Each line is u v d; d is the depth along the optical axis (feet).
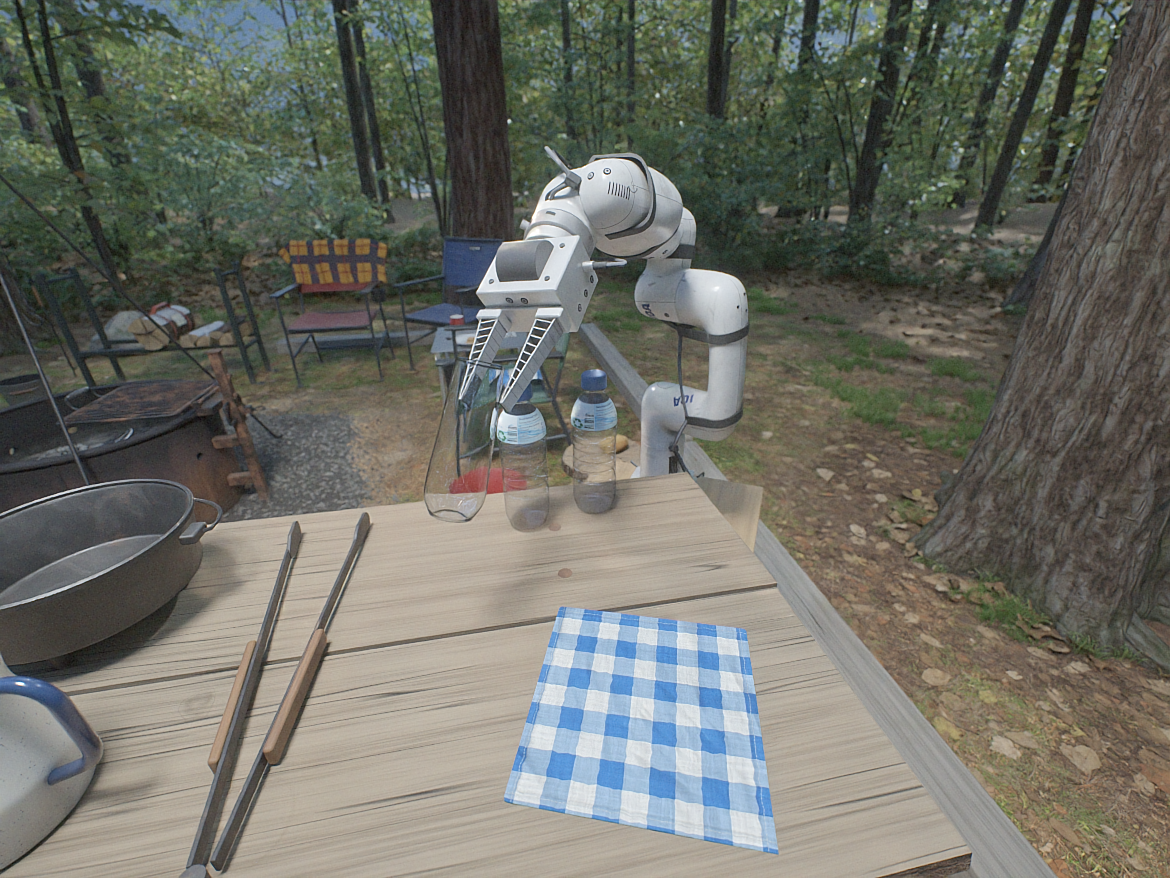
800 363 12.376
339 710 1.497
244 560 2.113
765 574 1.999
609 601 1.878
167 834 1.212
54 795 1.208
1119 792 3.597
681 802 1.258
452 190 15.226
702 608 1.842
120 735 1.435
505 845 1.183
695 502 2.461
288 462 8.147
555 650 1.677
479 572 2.030
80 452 5.400
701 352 13.288
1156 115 3.858
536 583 1.969
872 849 1.167
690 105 100.905
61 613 1.476
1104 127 4.252
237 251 25.322
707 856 1.159
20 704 1.180
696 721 1.448
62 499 1.915
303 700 1.510
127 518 2.026
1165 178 3.849
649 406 2.852
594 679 1.575
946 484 6.800
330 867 1.149
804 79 24.782
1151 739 3.931
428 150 28.150
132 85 154.410
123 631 1.777
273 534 2.271
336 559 2.112
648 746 1.385
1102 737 3.950
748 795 1.270
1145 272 4.083
